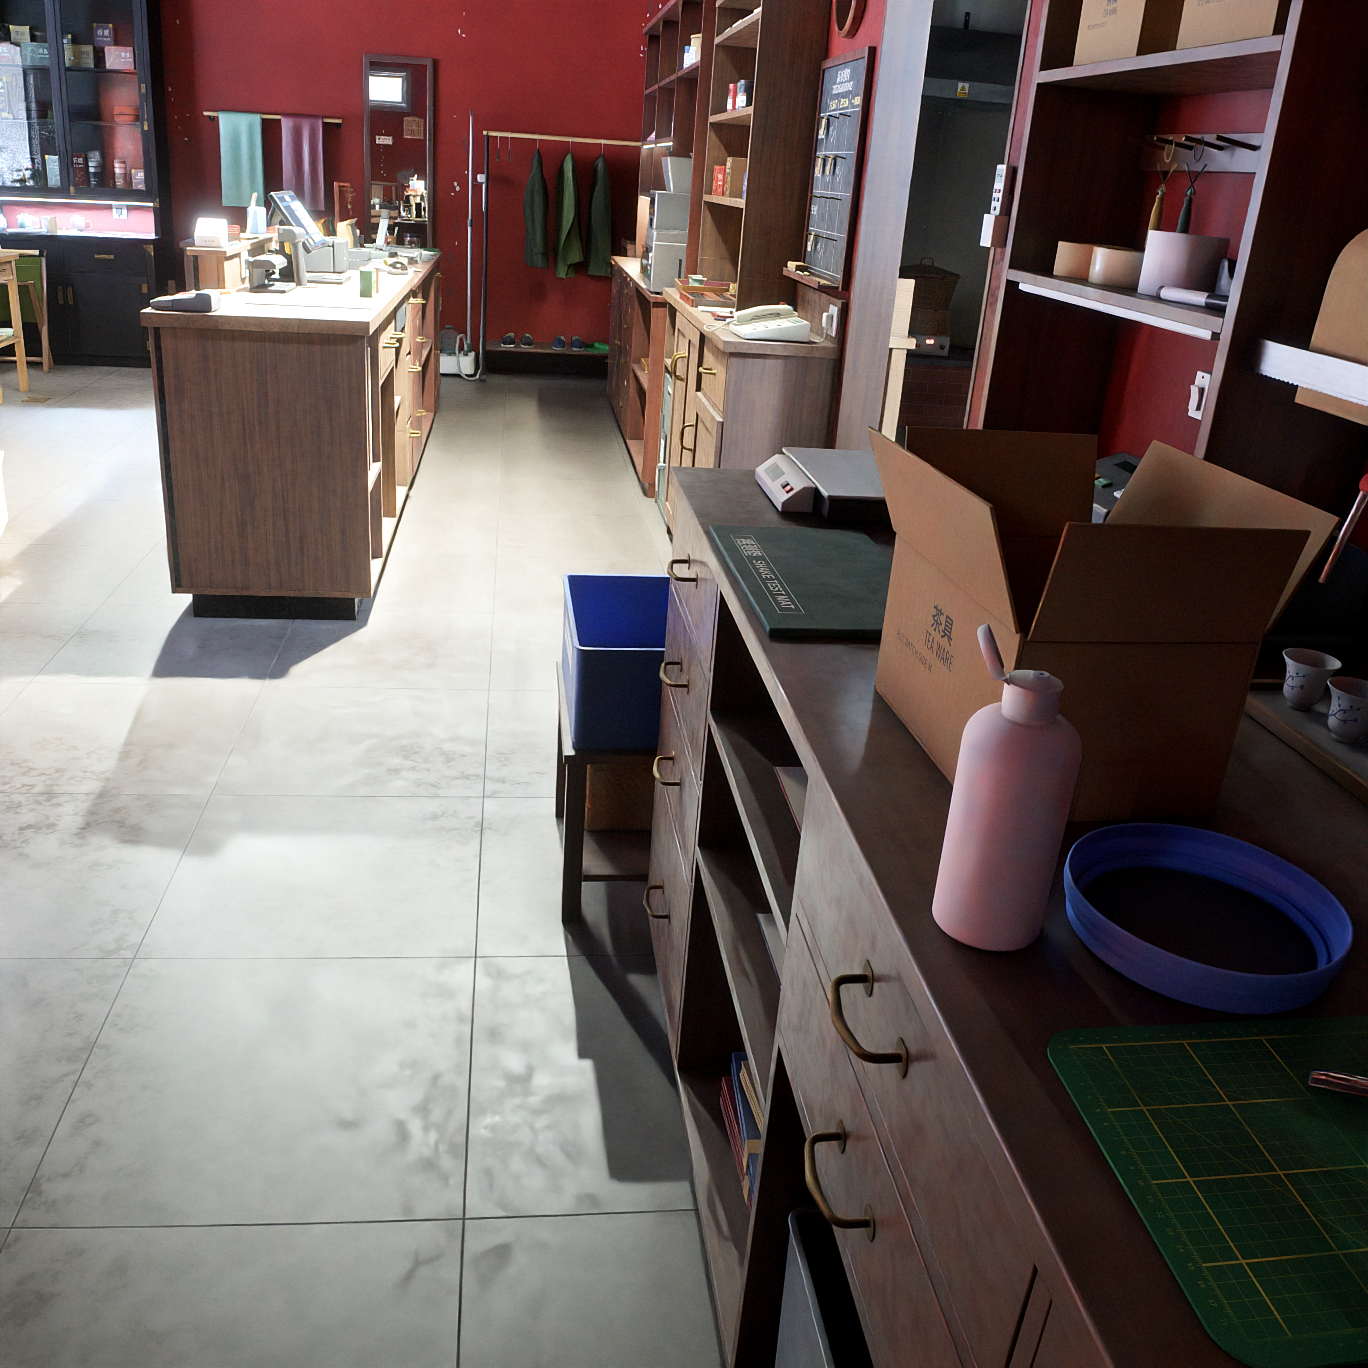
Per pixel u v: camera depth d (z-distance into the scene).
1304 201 1.196
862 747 1.008
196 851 2.418
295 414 3.380
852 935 0.905
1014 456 1.081
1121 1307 0.507
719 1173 1.621
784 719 1.089
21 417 5.933
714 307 4.182
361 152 7.510
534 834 2.582
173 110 7.273
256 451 3.407
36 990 1.983
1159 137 1.627
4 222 7.117
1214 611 0.848
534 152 7.639
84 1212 1.576
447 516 4.787
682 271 4.929
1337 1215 0.558
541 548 4.480
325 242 4.316
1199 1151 0.593
